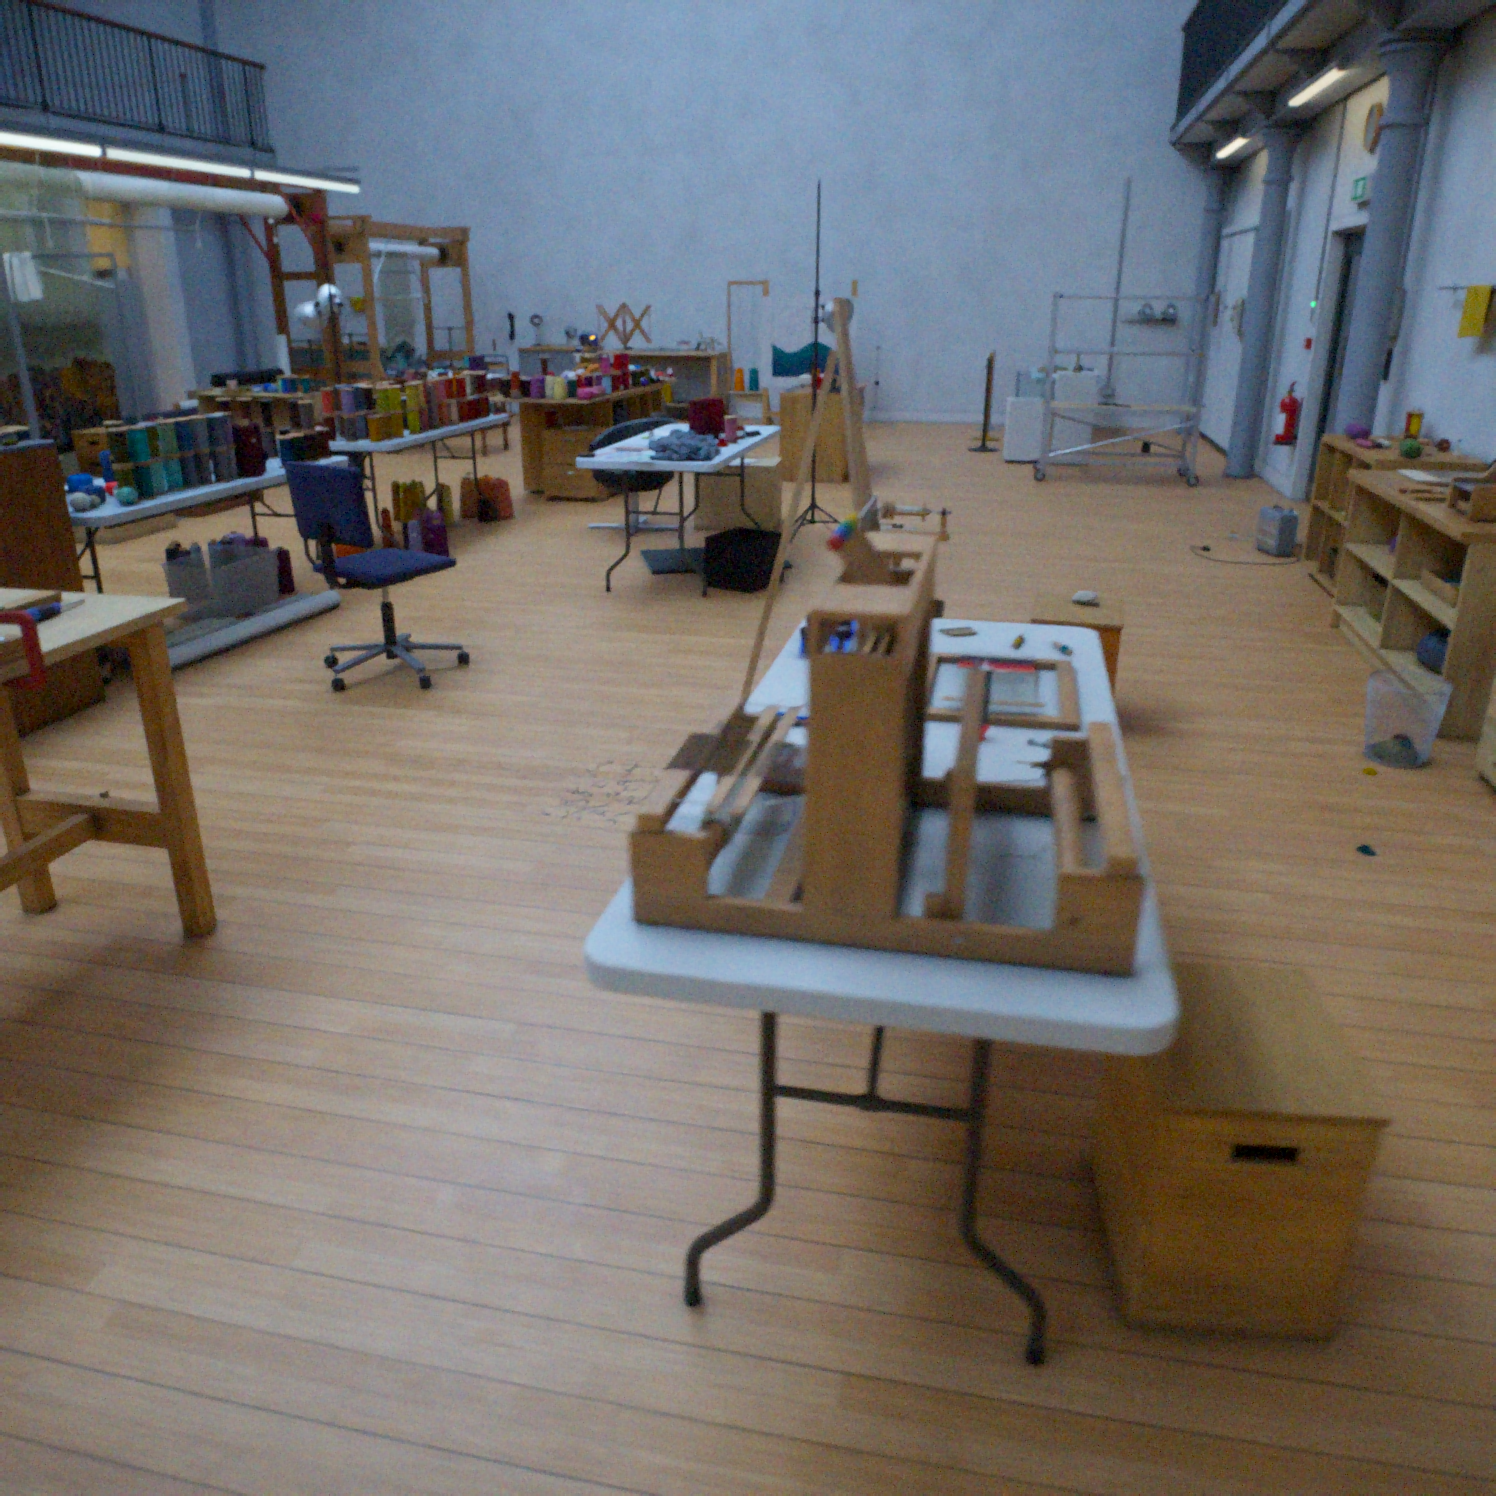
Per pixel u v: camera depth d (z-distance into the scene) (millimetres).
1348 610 5710
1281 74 8938
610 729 4452
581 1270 1981
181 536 7998
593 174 14910
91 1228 2056
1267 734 4420
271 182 10913
